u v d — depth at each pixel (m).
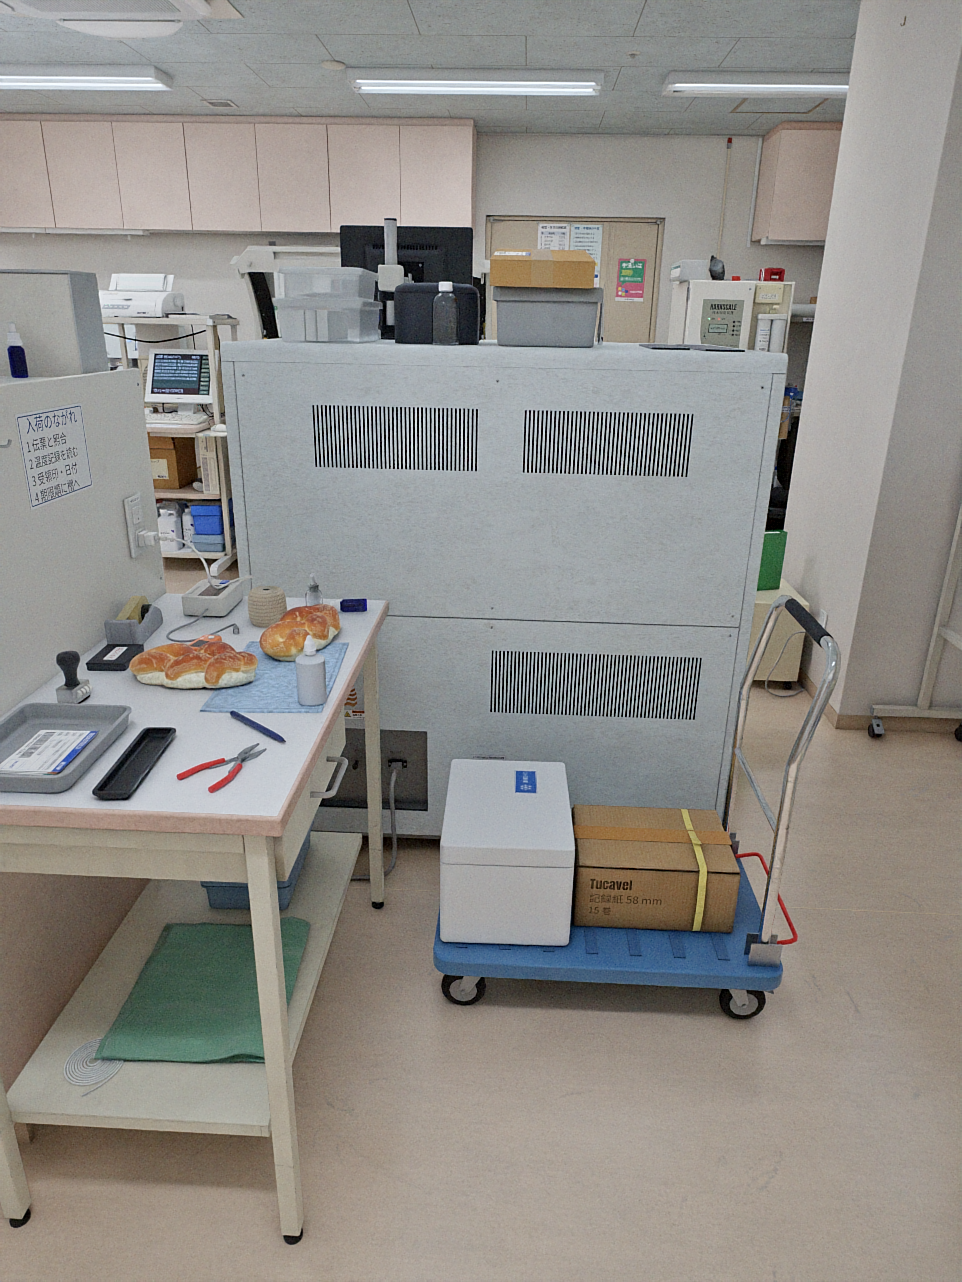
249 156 5.248
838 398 3.220
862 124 3.077
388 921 2.087
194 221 5.392
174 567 4.970
